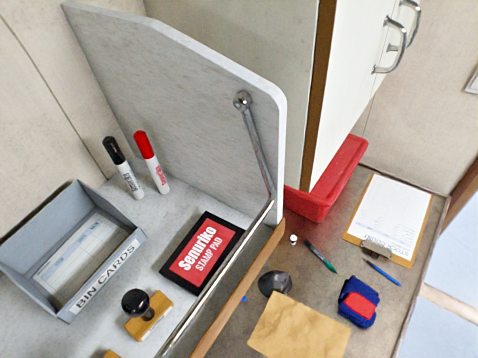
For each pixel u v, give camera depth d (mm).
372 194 1169
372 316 890
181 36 307
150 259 451
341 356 850
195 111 367
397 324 887
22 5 346
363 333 882
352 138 1133
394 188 1176
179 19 453
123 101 456
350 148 1105
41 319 409
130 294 346
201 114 364
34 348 387
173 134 438
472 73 888
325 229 1100
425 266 973
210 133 381
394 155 1249
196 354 358
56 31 384
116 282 434
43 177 450
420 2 843
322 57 366
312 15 336
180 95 362
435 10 837
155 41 321
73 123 456
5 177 403
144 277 435
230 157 393
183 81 340
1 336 401
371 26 466
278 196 393
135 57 361
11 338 398
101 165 531
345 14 348
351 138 1134
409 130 1134
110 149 427
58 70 406
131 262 451
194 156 447
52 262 454
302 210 1107
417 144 1154
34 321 408
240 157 379
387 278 969
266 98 286
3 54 348
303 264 1028
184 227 479
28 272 451
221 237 446
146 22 314
